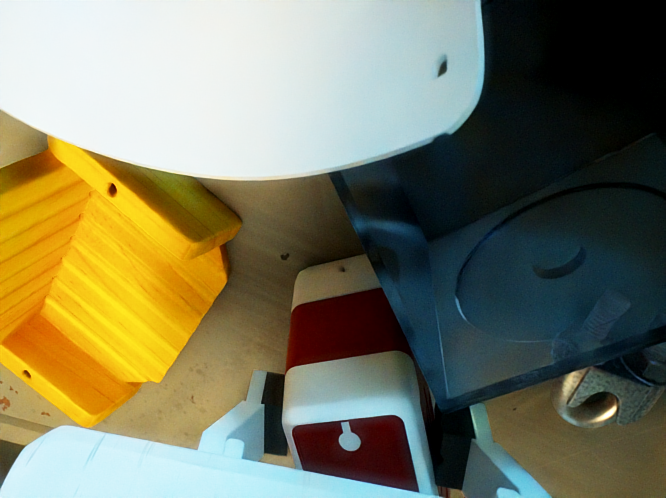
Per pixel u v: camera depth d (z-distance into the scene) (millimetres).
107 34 151
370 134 106
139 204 201
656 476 229
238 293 248
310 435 173
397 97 103
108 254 249
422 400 185
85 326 272
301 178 218
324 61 124
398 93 103
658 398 200
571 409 213
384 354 174
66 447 165
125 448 164
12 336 260
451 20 96
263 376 200
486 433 174
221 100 142
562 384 205
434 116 93
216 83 144
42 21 150
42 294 262
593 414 212
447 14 97
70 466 159
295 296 216
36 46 148
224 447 173
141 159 144
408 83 101
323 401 170
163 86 148
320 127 118
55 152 202
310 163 117
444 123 91
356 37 118
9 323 252
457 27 94
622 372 198
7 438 338
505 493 154
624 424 203
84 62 149
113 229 243
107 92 148
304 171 117
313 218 223
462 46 92
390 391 163
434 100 94
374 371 171
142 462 159
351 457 172
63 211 226
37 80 147
